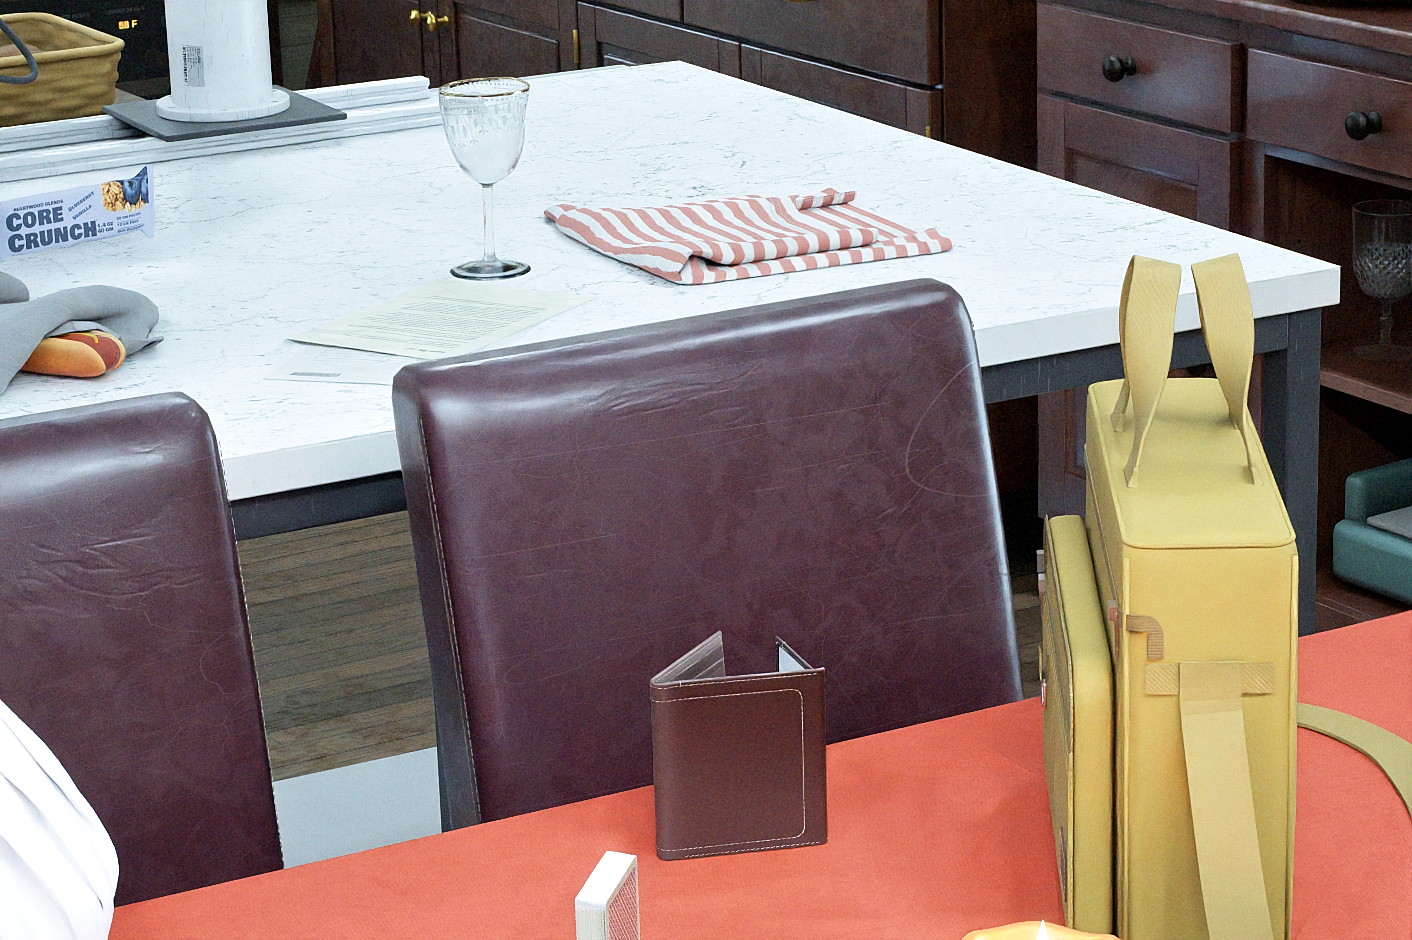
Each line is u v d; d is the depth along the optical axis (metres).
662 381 2.276
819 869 2.022
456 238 2.943
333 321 2.685
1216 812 1.804
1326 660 2.321
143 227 2.965
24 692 2.101
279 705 4.483
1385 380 4.181
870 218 2.955
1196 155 4.282
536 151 3.271
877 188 3.077
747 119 3.384
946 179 3.103
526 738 2.231
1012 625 2.407
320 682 4.559
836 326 2.343
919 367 2.365
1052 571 2.003
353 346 2.608
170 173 3.226
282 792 3.594
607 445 2.254
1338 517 4.423
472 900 1.994
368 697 4.501
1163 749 1.827
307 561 5.036
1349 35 4.001
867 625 2.338
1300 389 2.782
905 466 2.355
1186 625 1.808
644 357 2.277
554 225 2.978
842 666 2.330
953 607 2.373
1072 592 1.950
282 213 3.053
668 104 3.467
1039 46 4.518
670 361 2.284
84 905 1.711
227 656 2.168
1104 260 2.802
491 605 2.220
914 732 2.217
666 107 3.452
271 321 2.696
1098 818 1.856
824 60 4.871
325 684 4.552
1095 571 2.006
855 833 2.070
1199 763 1.810
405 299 2.746
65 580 2.116
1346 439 4.400
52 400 2.500
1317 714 2.222
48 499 2.114
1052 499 4.671
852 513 2.334
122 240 2.973
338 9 6.153
